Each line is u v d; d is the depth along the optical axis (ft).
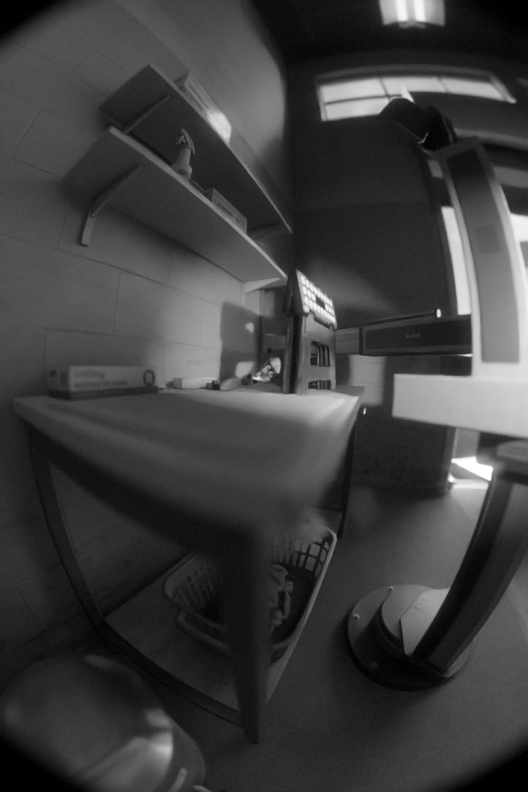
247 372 4.449
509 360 0.912
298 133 6.137
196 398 1.451
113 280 1.896
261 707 0.592
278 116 5.077
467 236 1.007
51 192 1.110
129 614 1.580
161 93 1.096
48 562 1.242
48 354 1.424
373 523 4.307
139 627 1.459
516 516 0.885
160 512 0.604
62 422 0.699
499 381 0.949
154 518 0.620
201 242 2.586
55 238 1.286
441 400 1.249
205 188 2.721
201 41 1.560
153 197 1.640
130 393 1.644
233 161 2.221
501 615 1.436
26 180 0.878
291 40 4.124
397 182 5.150
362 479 6.235
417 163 4.767
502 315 0.921
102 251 1.723
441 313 5.170
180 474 0.449
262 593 0.515
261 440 0.569
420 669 1.034
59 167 1.071
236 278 3.895
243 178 2.558
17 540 1.051
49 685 0.324
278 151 5.223
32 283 1.211
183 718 0.840
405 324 2.007
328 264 6.268
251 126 3.726
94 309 1.765
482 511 1.078
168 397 1.458
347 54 4.493
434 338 1.755
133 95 1.031
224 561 0.507
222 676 1.109
